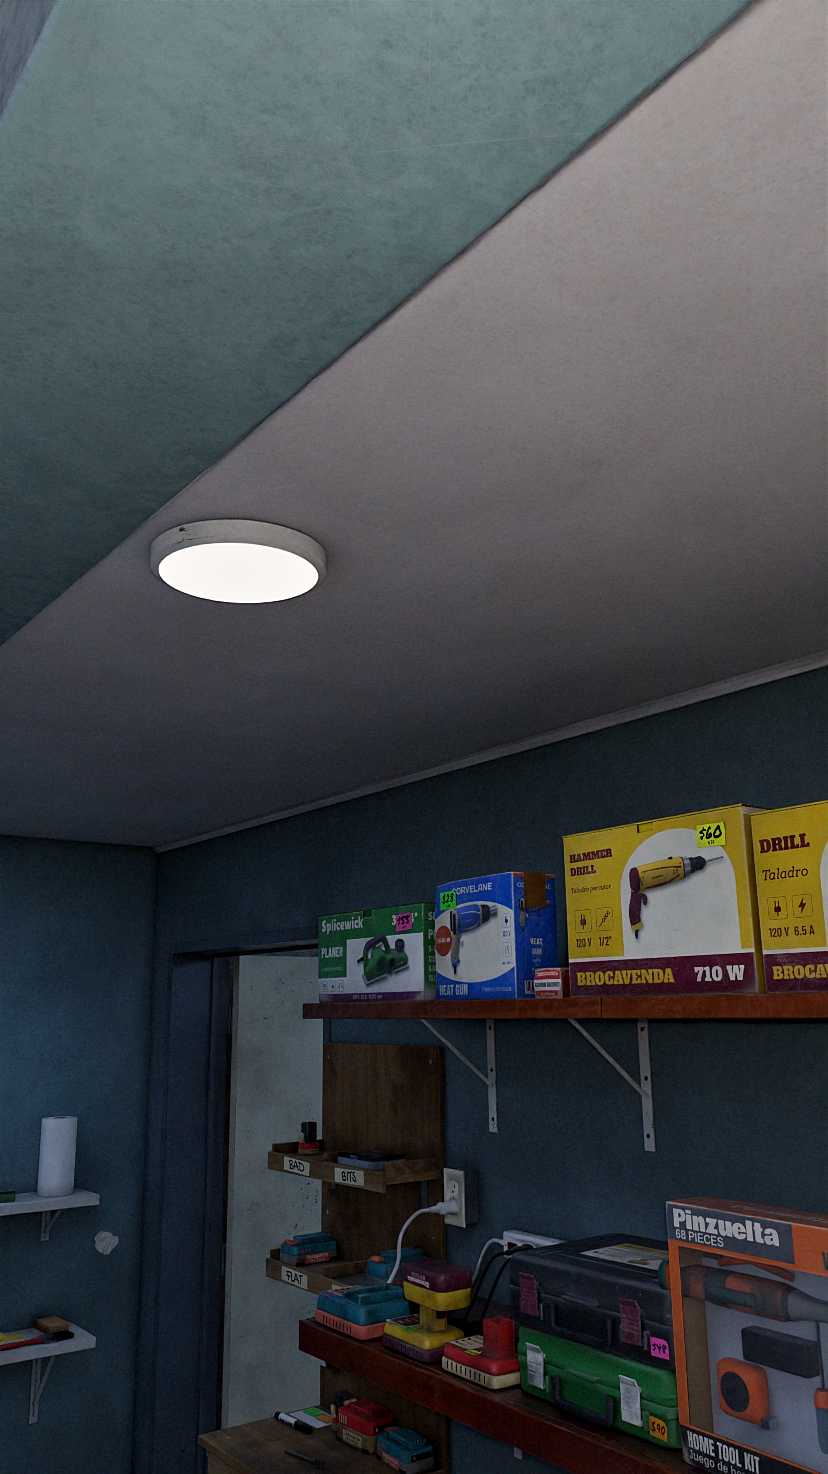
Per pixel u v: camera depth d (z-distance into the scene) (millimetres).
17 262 673
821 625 1774
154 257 670
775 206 842
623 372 1060
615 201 834
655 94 737
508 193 620
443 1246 2496
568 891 1817
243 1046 3876
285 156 592
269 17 509
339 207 630
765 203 838
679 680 2064
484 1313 2089
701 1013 1541
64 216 634
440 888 2104
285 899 3286
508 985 1895
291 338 752
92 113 562
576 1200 2209
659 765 2189
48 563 1123
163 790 3030
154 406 834
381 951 2217
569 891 1815
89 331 741
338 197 622
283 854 3332
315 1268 2693
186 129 573
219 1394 3803
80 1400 3537
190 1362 3598
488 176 608
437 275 916
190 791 3049
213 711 2239
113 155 590
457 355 1029
